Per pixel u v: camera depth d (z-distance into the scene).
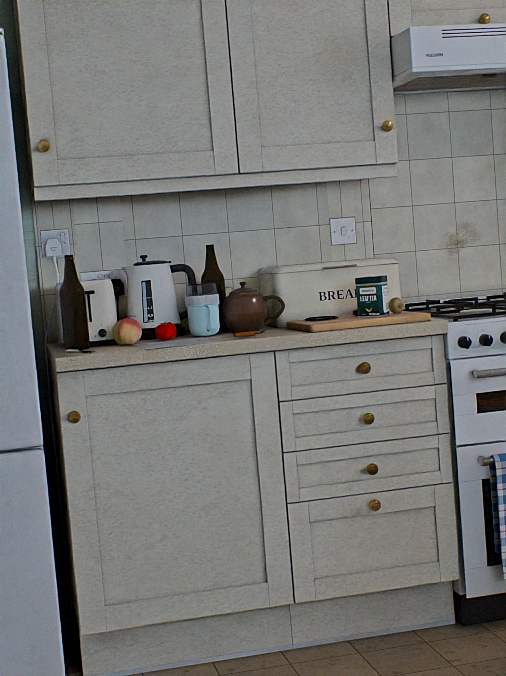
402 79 3.438
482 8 3.515
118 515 3.088
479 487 3.272
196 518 3.136
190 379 3.102
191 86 3.334
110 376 3.054
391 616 3.338
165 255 3.644
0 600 2.966
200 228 3.663
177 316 3.450
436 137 3.818
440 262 3.847
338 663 3.134
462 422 3.249
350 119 3.444
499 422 3.274
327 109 3.427
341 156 3.437
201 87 3.341
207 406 3.124
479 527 3.279
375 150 3.460
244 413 3.148
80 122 3.271
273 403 3.156
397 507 3.253
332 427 3.206
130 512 3.095
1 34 2.922
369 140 3.461
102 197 3.590
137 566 3.108
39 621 2.991
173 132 3.330
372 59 3.440
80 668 3.259
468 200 3.856
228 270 3.691
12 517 2.960
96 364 3.004
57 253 3.546
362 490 3.228
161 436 3.101
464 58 3.334
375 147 3.458
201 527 3.140
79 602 3.071
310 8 3.397
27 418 2.954
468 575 3.280
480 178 3.861
